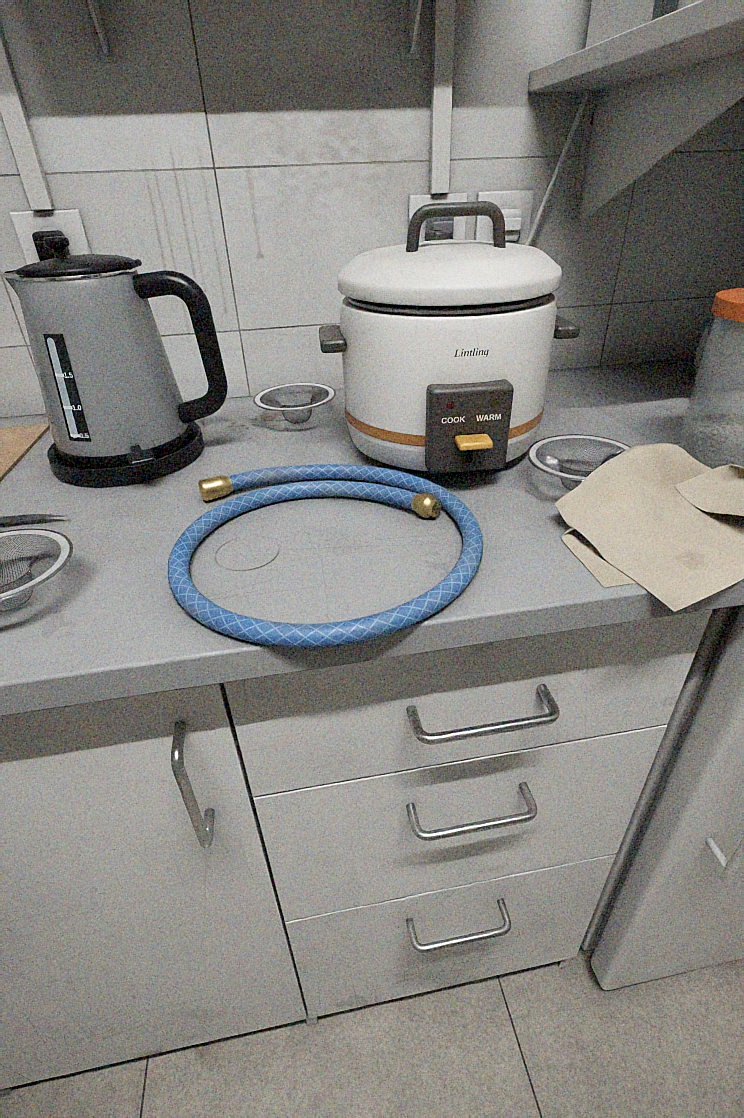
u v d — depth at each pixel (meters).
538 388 0.597
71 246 0.738
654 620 0.512
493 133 0.760
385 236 0.804
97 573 0.493
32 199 0.699
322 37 0.676
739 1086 0.864
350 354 0.597
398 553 0.504
